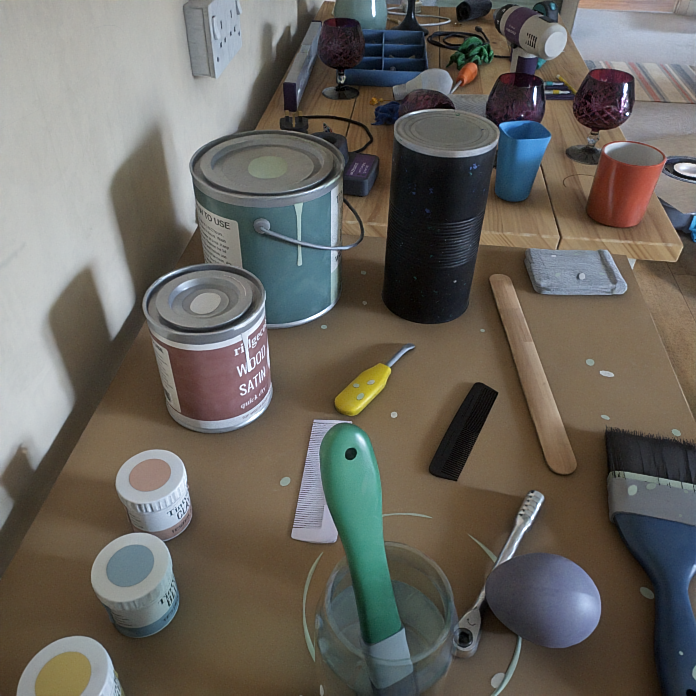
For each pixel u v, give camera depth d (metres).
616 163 0.831
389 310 0.718
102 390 0.663
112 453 0.557
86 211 0.598
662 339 1.876
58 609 0.451
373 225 0.883
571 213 0.913
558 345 0.678
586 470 0.553
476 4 1.623
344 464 0.320
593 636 0.444
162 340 0.515
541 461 0.559
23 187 0.496
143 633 0.432
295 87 1.149
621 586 0.473
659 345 0.681
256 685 0.416
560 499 0.530
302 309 0.682
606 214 0.875
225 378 0.535
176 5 0.778
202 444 0.566
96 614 0.449
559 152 1.068
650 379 0.641
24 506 0.536
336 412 0.598
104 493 0.525
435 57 1.435
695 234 2.303
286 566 0.479
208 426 0.569
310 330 0.689
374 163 0.955
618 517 0.502
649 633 0.447
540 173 1.007
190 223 0.895
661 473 0.529
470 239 0.645
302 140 0.682
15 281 0.496
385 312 0.715
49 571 0.473
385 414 0.598
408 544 0.495
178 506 0.478
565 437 0.574
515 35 1.023
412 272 0.664
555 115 1.190
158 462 0.481
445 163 0.578
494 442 0.575
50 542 0.491
